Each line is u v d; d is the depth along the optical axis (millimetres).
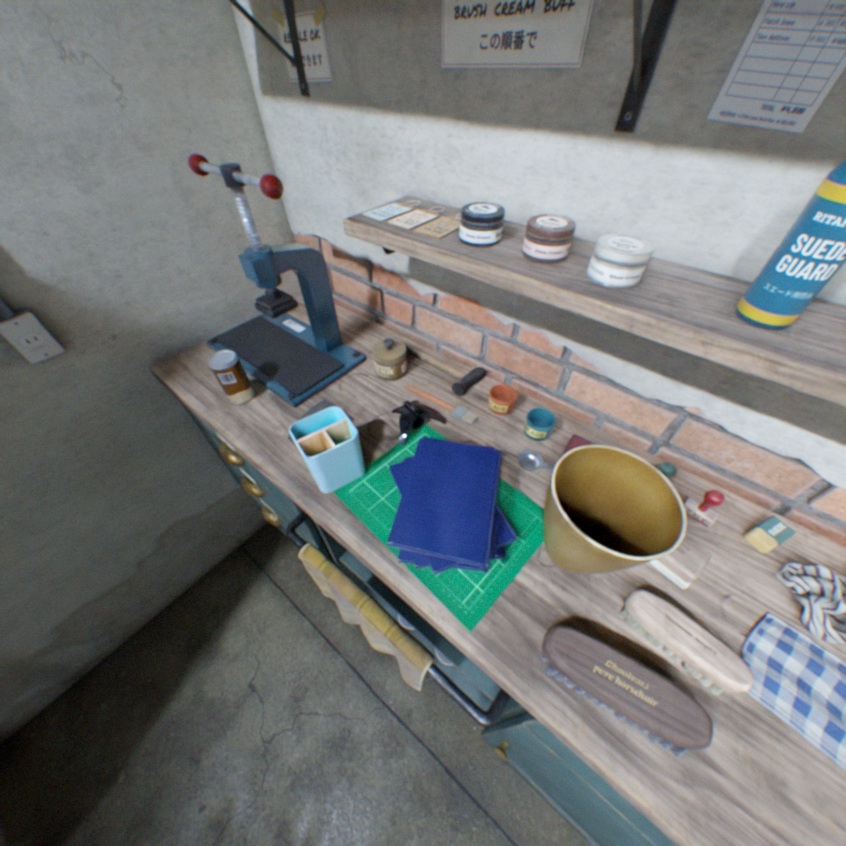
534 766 753
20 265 641
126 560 1079
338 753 1024
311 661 1174
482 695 1039
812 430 498
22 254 636
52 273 676
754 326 378
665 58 388
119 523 1008
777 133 370
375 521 566
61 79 581
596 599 490
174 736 1051
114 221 709
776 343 358
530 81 473
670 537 404
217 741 1043
